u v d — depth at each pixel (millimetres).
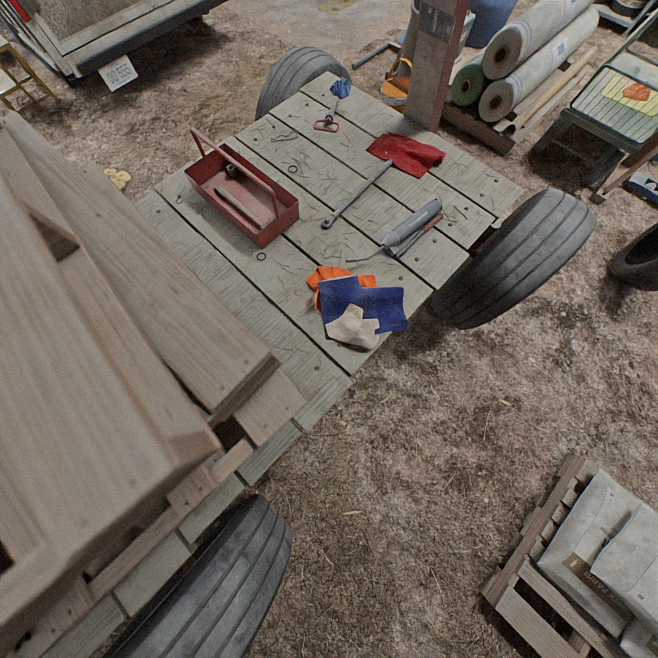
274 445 693
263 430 472
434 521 1307
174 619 613
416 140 1018
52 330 271
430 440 1425
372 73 2398
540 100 1907
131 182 2024
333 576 1243
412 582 1230
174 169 2056
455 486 1354
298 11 2754
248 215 893
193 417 344
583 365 1536
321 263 858
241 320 802
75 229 464
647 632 985
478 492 1340
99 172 671
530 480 1355
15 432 240
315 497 1350
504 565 1243
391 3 2784
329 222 884
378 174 944
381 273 844
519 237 932
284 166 991
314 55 1202
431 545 1275
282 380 499
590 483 1197
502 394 1493
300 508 1335
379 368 1550
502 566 1241
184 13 2047
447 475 1371
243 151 1014
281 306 814
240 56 2513
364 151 1010
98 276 411
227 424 711
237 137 1046
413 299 815
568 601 1097
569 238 883
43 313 277
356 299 769
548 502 1265
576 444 1403
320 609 1198
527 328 1611
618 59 1820
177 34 2659
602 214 1874
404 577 1236
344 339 756
